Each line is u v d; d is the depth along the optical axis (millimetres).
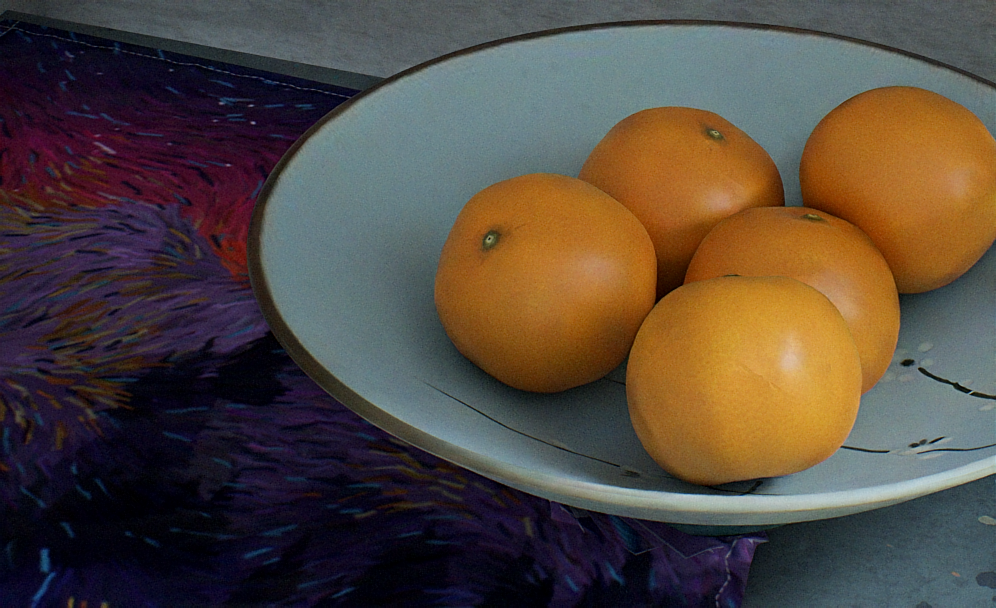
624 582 674
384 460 719
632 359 642
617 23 812
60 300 786
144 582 669
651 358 632
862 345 683
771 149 794
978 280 740
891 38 982
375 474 713
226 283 798
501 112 788
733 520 612
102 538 684
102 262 806
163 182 852
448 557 682
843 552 691
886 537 697
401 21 1046
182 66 925
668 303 639
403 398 662
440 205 757
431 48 1047
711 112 751
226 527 690
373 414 620
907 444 675
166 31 1084
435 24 1042
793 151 793
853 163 711
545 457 661
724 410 620
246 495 703
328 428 732
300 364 640
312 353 646
